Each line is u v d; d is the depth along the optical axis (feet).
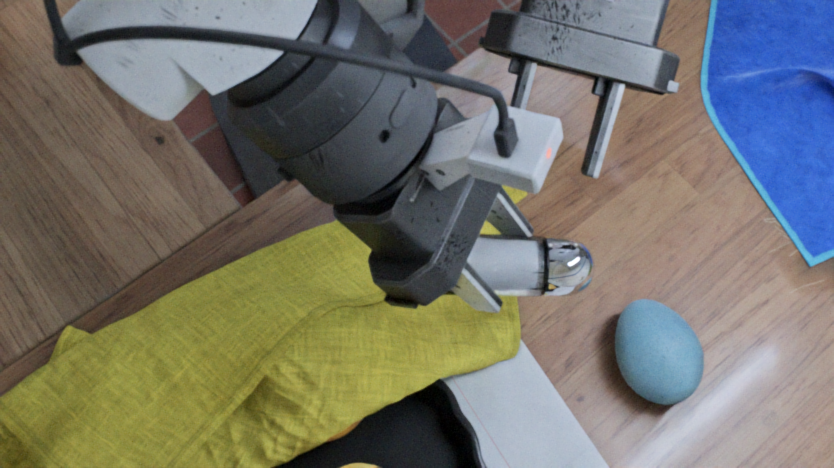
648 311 2.008
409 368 1.946
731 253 2.244
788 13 2.558
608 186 2.327
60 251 2.249
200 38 0.938
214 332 1.989
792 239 2.253
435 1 6.330
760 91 2.413
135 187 2.327
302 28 1.314
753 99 2.419
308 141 1.369
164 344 1.980
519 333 2.140
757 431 2.052
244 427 1.989
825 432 2.051
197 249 2.251
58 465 1.873
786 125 2.398
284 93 1.324
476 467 1.884
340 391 1.917
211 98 5.316
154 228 2.276
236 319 1.999
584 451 2.031
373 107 1.374
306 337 1.977
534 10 1.704
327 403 1.911
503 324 2.144
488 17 6.269
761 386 2.097
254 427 1.971
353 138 1.379
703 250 2.248
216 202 2.308
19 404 1.999
